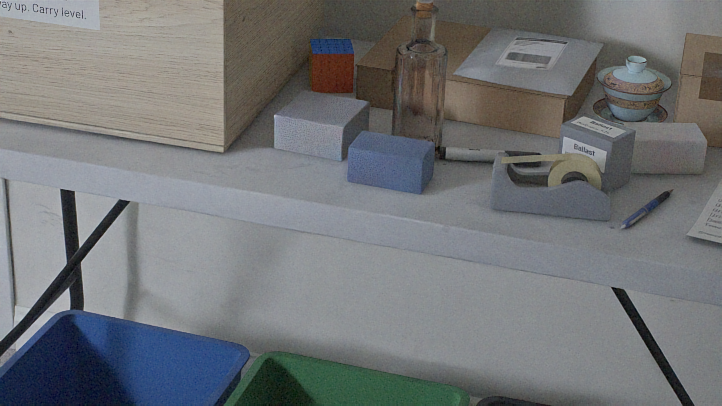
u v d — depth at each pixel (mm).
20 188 2739
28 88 2009
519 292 2520
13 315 2860
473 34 2245
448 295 2564
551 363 2560
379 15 2382
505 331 2560
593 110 2162
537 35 2209
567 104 2044
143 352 2487
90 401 2561
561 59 2120
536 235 1804
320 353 2695
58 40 1964
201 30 1898
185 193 1911
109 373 2526
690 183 1952
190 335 2454
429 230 1828
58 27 1955
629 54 2286
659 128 1985
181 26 1904
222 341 2441
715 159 2024
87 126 2009
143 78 1952
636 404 2544
